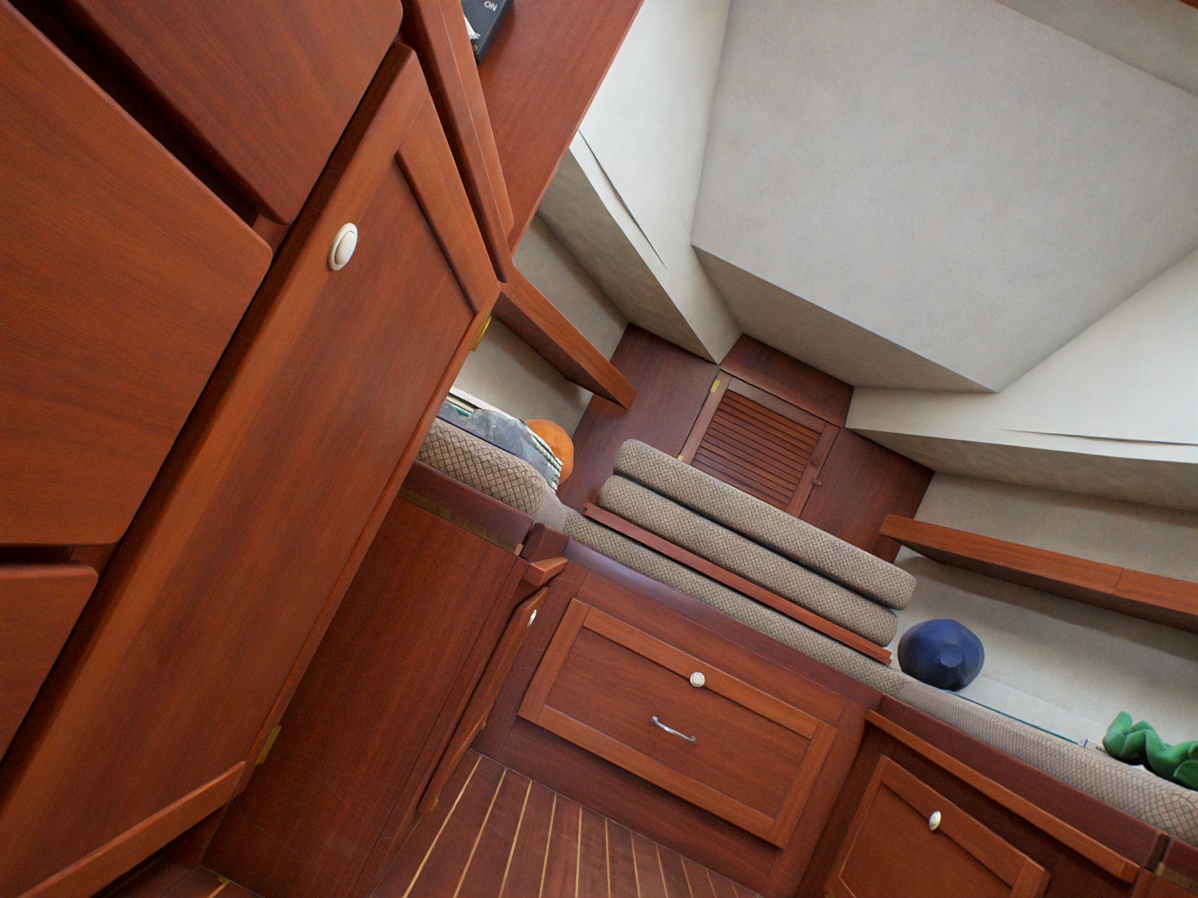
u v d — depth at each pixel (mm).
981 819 1427
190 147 414
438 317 880
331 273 595
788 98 2147
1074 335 2283
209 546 613
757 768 2018
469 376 2415
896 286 2361
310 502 772
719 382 3009
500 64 1113
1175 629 2113
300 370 621
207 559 620
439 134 649
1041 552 2265
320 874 1034
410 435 990
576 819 1894
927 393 2703
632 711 2025
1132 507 2344
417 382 917
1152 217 2043
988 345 2380
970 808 1473
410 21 547
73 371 377
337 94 479
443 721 1053
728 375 3011
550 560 1462
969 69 1976
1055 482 2499
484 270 944
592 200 2127
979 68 1968
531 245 2434
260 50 397
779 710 2026
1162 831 1059
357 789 1044
